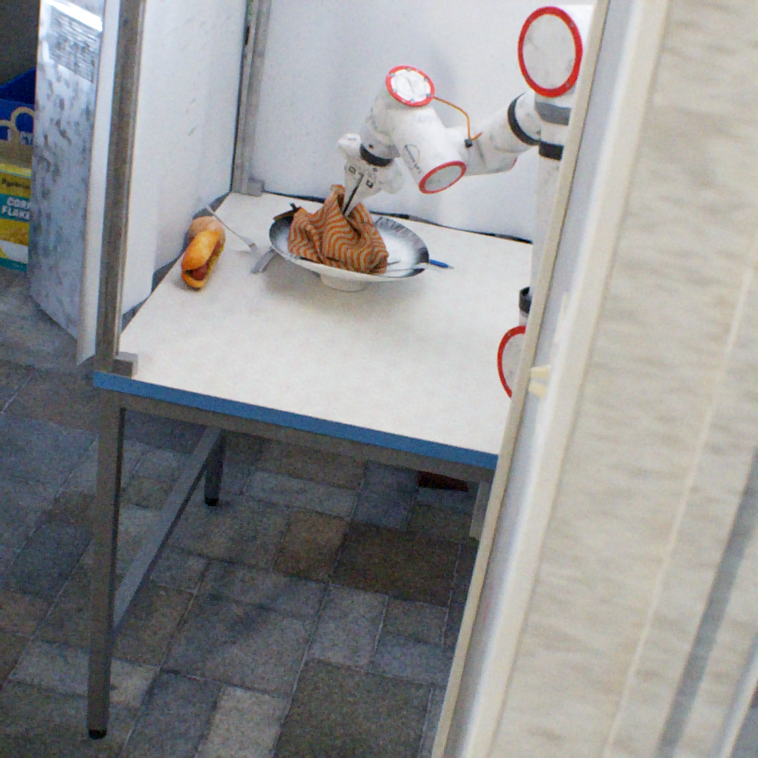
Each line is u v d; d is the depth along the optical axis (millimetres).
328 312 2323
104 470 2115
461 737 1497
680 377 770
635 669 847
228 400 2015
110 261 1953
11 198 3909
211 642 2657
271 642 2685
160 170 2193
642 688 853
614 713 879
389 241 2493
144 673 2545
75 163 3431
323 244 2348
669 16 687
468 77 2621
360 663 2669
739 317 737
